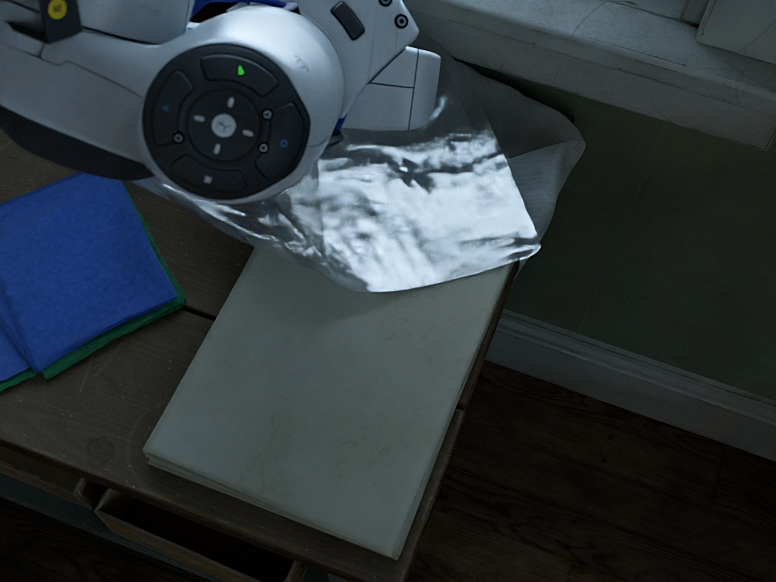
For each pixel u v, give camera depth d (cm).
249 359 80.0
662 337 128.2
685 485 141.5
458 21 85.4
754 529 138.8
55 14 44.5
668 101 89.4
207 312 84.1
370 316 81.9
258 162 44.9
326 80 48.3
